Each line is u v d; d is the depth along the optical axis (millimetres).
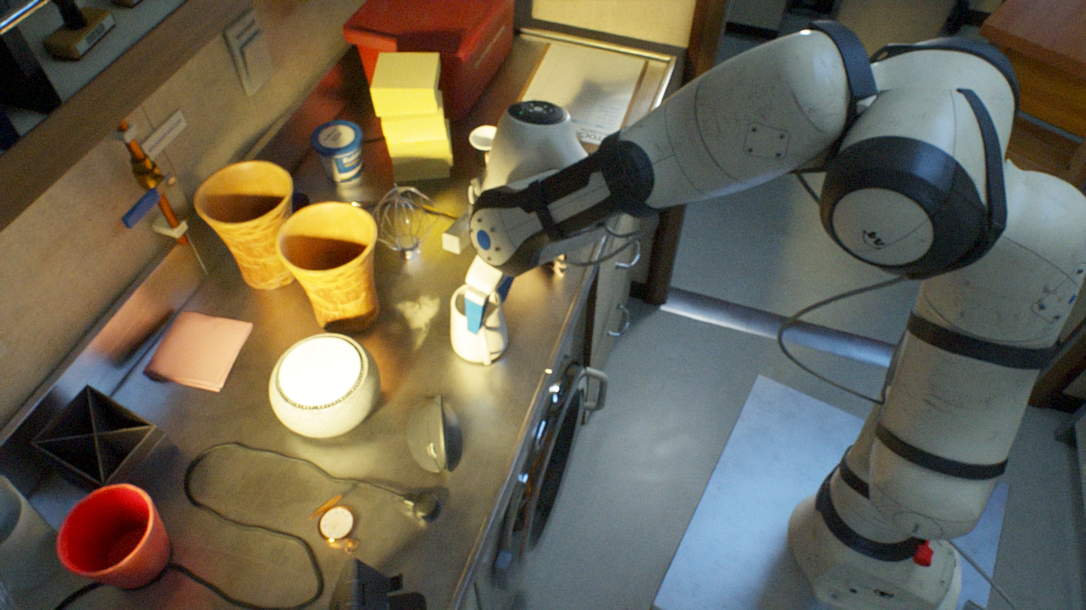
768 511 1062
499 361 1149
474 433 1072
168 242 1171
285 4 1296
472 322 1055
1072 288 571
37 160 562
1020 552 1906
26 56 564
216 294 1224
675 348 2285
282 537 971
